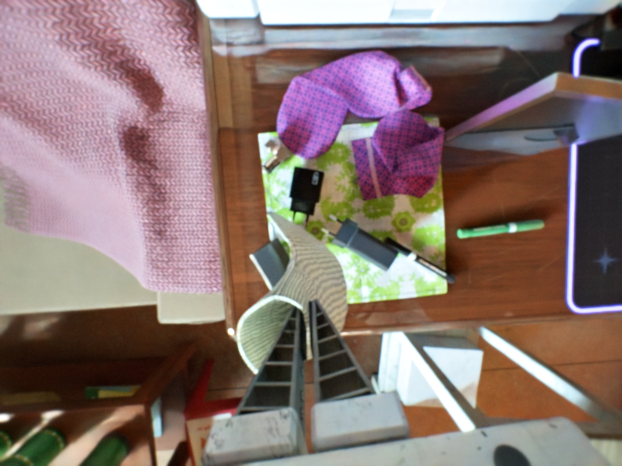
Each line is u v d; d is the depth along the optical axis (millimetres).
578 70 389
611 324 1251
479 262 417
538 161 405
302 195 369
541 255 419
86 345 1187
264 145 375
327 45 380
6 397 1050
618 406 1294
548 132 304
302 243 236
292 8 342
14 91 450
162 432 1106
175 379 1090
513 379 1264
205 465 70
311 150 388
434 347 973
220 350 1208
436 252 411
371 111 383
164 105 500
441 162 400
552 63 391
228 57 377
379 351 1230
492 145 366
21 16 348
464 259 416
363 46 381
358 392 83
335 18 362
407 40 382
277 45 378
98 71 416
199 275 533
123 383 1085
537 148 366
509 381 1264
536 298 426
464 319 427
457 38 384
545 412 1285
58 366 1070
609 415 596
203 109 506
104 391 1070
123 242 619
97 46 398
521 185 407
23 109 469
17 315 1165
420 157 370
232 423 78
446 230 411
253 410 84
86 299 716
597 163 404
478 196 407
